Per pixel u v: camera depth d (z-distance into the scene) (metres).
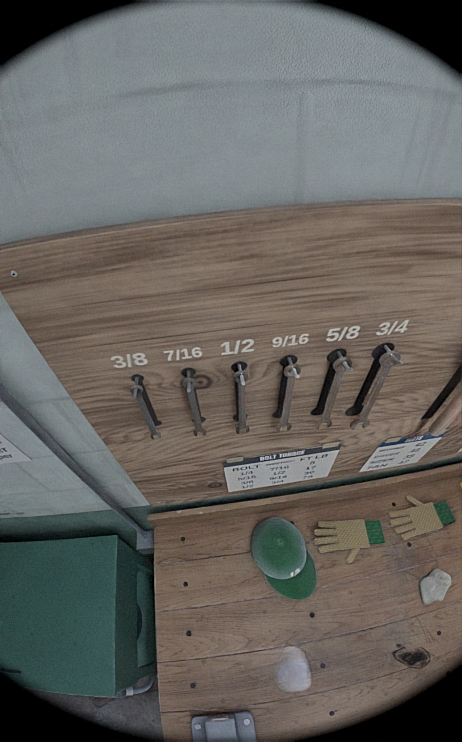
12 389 0.530
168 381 0.533
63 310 0.400
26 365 0.492
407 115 0.289
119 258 0.357
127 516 1.042
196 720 0.731
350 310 0.461
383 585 0.941
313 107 0.281
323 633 0.873
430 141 0.310
